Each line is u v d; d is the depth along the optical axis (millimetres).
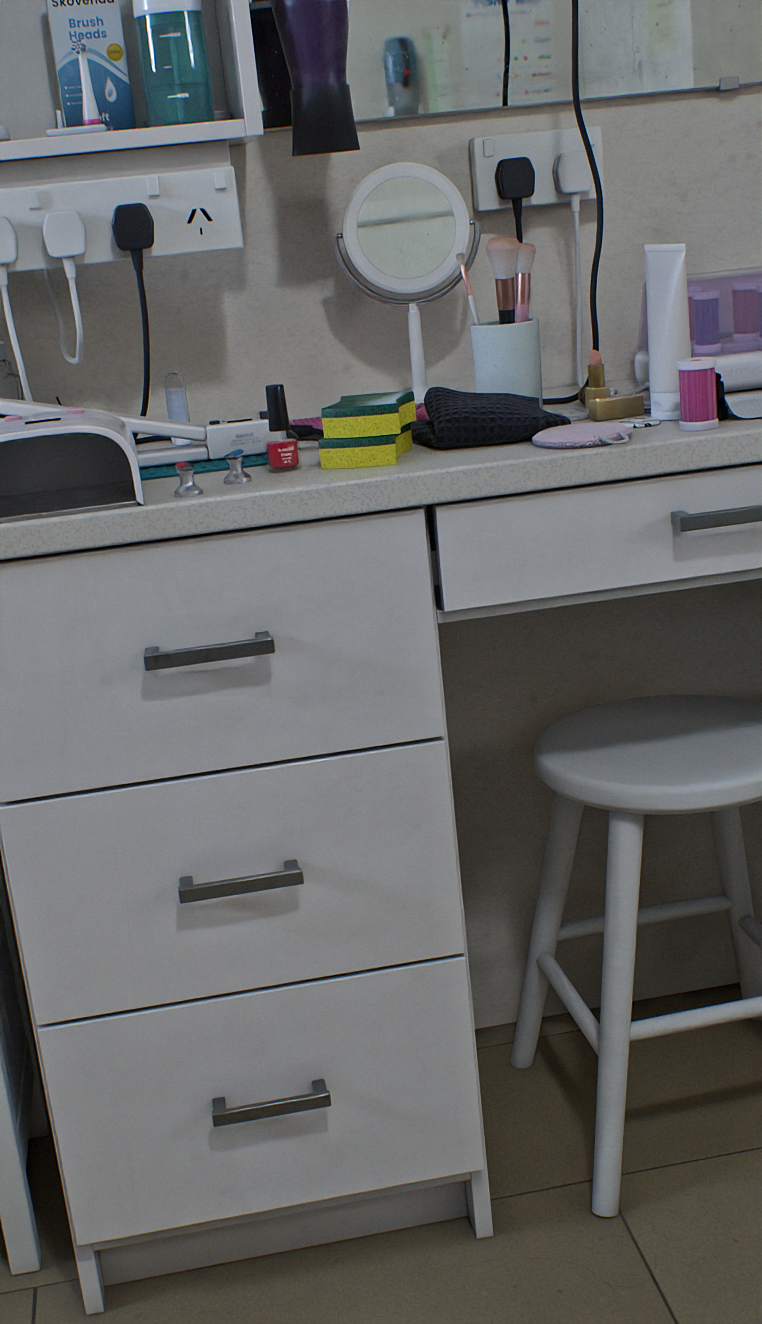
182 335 1713
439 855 1462
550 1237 1602
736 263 1795
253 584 1362
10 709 1355
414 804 1444
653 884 1997
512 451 1404
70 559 1329
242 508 1332
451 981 1501
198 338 1716
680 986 2045
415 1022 1506
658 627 1902
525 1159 1733
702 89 1724
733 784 1540
